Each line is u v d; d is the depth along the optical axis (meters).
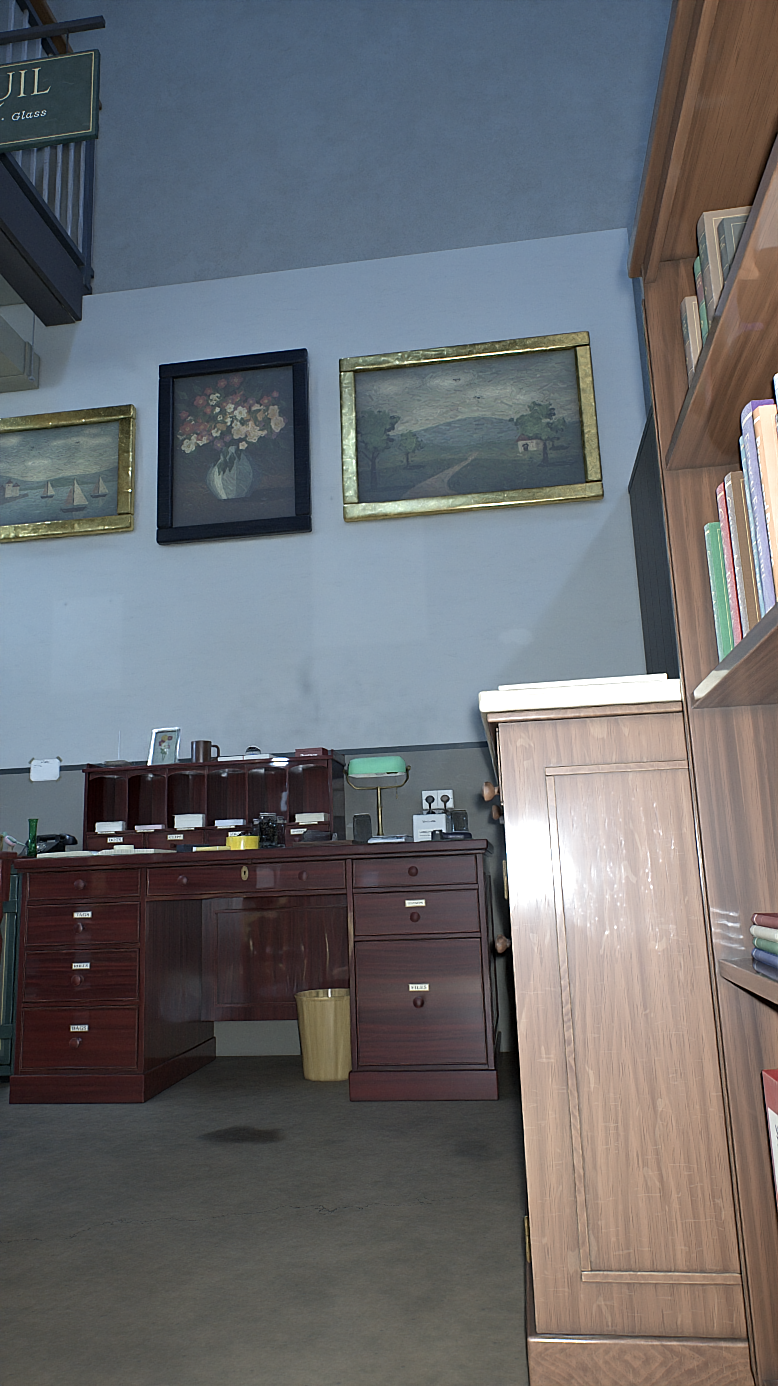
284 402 4.072
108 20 4.783
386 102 4.450
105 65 4.728
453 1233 1.704
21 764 3.931
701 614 1.170
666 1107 1.166
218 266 4.399
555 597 3.753
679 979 1.193
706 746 1.137
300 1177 2.063
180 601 3.978
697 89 0.955
